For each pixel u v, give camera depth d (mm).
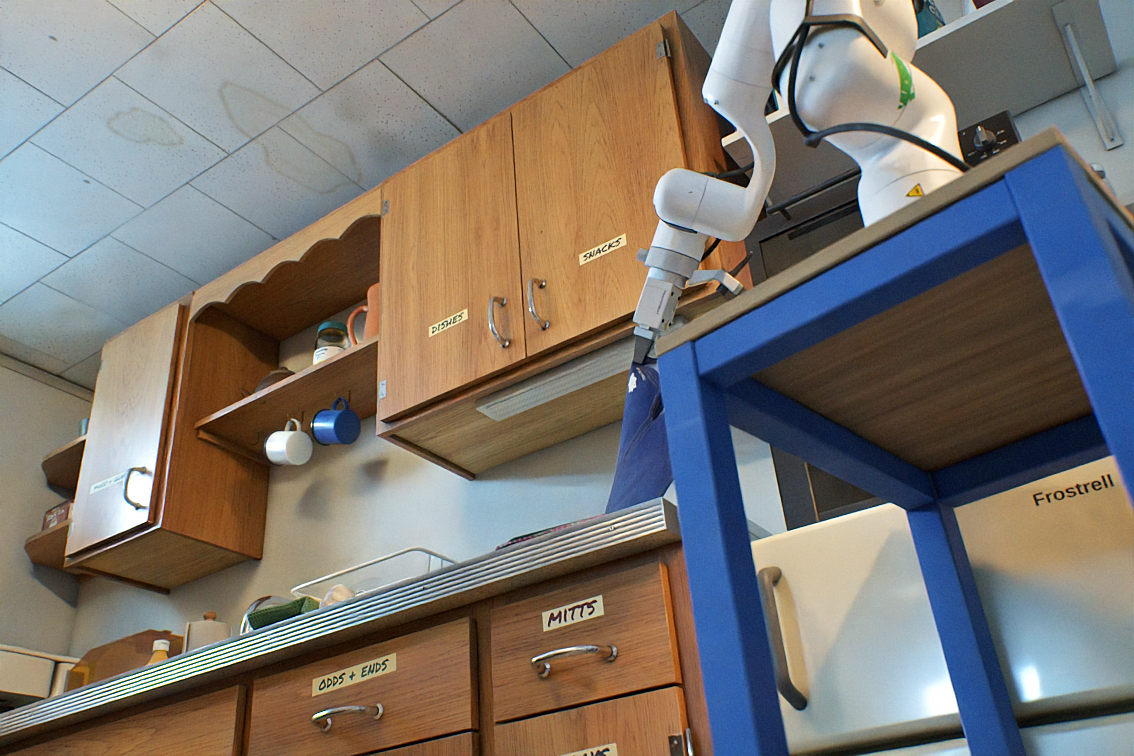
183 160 2439
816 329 733
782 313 743
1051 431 969
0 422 3039
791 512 1325
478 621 1356
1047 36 1690
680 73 1951
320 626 1461
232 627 2580
